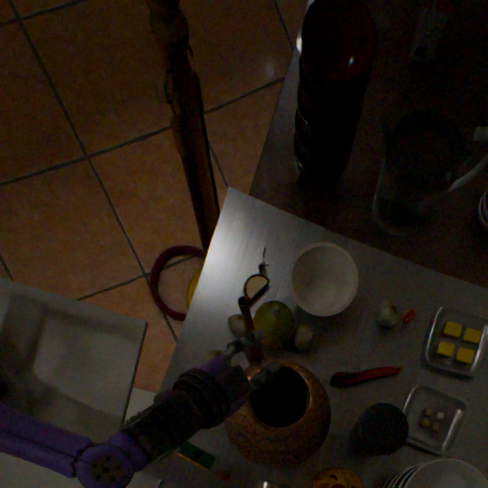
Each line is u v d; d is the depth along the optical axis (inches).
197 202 42.15
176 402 16.81
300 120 28.76
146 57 66.36
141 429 15.58
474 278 34.66
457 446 31.33
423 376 31.46
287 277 31.16
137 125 65.73
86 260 64.07
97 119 65.35
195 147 37.84
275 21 68.03
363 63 27.15
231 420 25.43
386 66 35.02
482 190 35.07
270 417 29.85
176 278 64.86
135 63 66.20
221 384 17.46
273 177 33.95
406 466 30.97
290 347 30.88
